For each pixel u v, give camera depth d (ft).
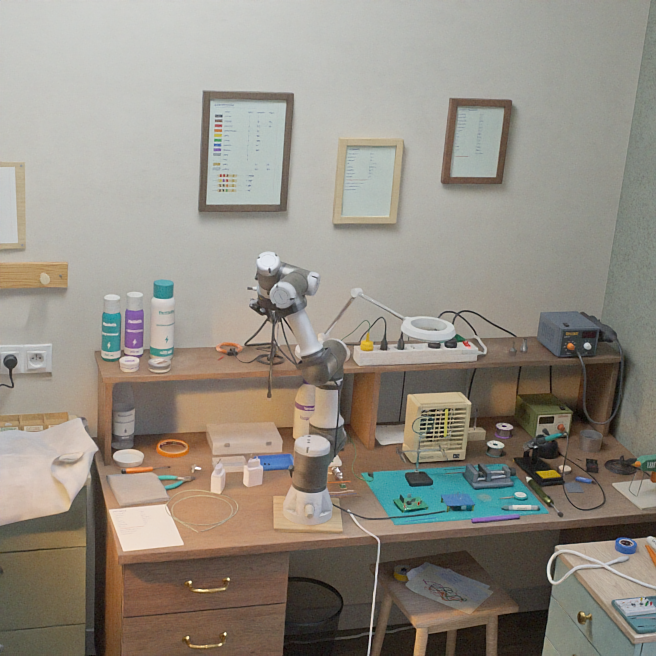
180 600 10.239
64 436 11.060
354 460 11.736
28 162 10.860
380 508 10.891
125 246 11.363
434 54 11.538
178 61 10.914
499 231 12.363
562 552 10.639
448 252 12.288
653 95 11.945
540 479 11.536
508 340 12.593
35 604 10.932
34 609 10.946
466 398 11.810
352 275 12.089
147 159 11.140
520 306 12.728
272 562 10.356
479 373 12.871
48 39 10.549
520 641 13.513
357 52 11.329
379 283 12.199
